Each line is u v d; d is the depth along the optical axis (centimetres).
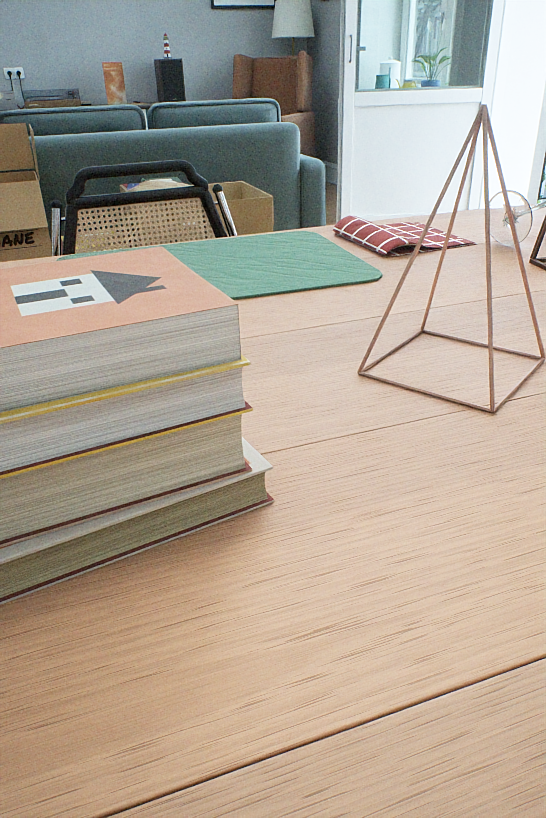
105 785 24.1
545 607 31.2
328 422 47.9
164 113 272.9
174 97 535.9
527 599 31.7
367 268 81.7
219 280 78.9
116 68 519.4
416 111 362.8
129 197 132.0
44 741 25.7
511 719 26.0
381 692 27.3
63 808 23.4
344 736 25.6
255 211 238.0
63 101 501.3
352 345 60.7
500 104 371.7
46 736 25.9
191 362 32.0
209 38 555.8
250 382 54.2
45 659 29.3
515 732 25.5
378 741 25.3
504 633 29.9
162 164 132.5
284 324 66.1
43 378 29.0
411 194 385.3
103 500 34.1
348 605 31.7
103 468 33.4
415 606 31.5
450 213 111.1
